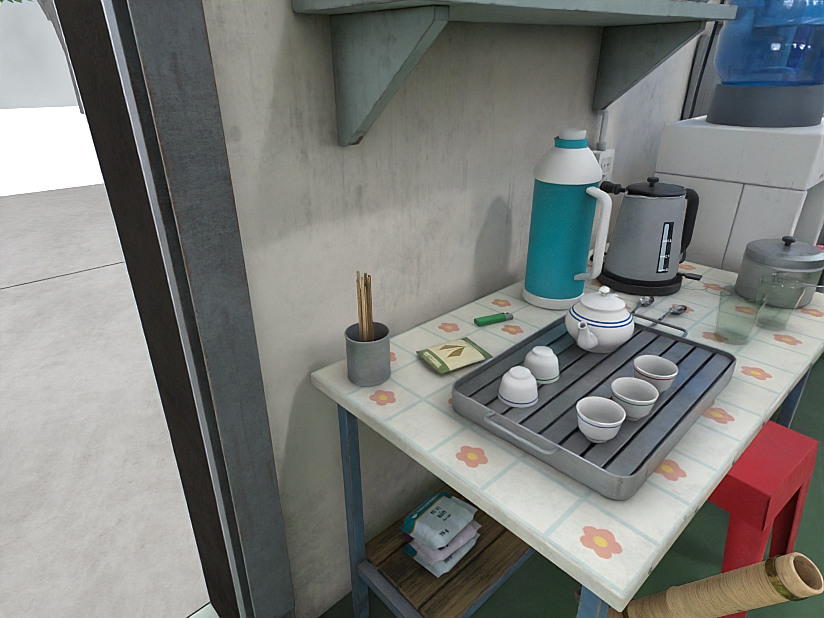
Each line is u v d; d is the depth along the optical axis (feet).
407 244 3.286
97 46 2.076
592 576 1.791
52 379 6.768
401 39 2.178
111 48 1.970
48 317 8.378
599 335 2.782
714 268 4.304
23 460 5.425
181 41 1.858
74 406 6.239
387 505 4.013
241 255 2.259
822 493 4.929
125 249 2.728
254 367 2.484
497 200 3.769
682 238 4.090
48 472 5.262
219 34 2.173
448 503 3.528
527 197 4.009
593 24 3.636
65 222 13.173
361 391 2.766
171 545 4.453
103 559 4.348
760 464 3.389
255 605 2.995
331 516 3.603
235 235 2.212
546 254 3.501
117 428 5.857
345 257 2.980
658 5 2.905
